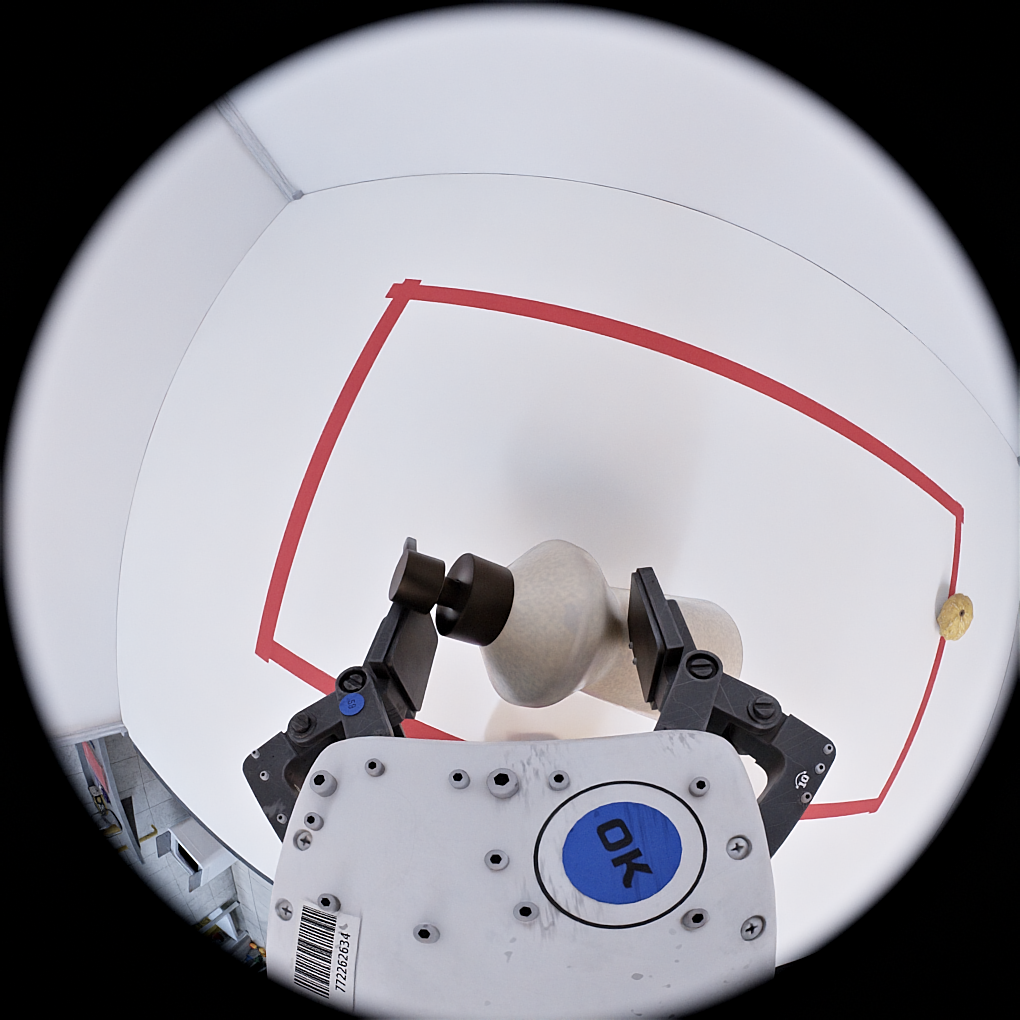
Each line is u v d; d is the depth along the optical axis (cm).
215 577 38.8
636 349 36.4
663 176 34.6
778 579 32.0
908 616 28.6
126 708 39.4
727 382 34.9
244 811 34.4
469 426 37.1
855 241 26.3
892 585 29.6
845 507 31.7
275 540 38.2
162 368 42.3
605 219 39.3
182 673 38.1
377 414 38.5
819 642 30.4
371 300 41.0
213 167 26.5
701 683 8.2
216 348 44.5
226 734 36.1
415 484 37.0
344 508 37.6
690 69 14.3
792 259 36.0
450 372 38.2
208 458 41.4
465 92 25.9
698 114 21.3
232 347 43.8
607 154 33.9
